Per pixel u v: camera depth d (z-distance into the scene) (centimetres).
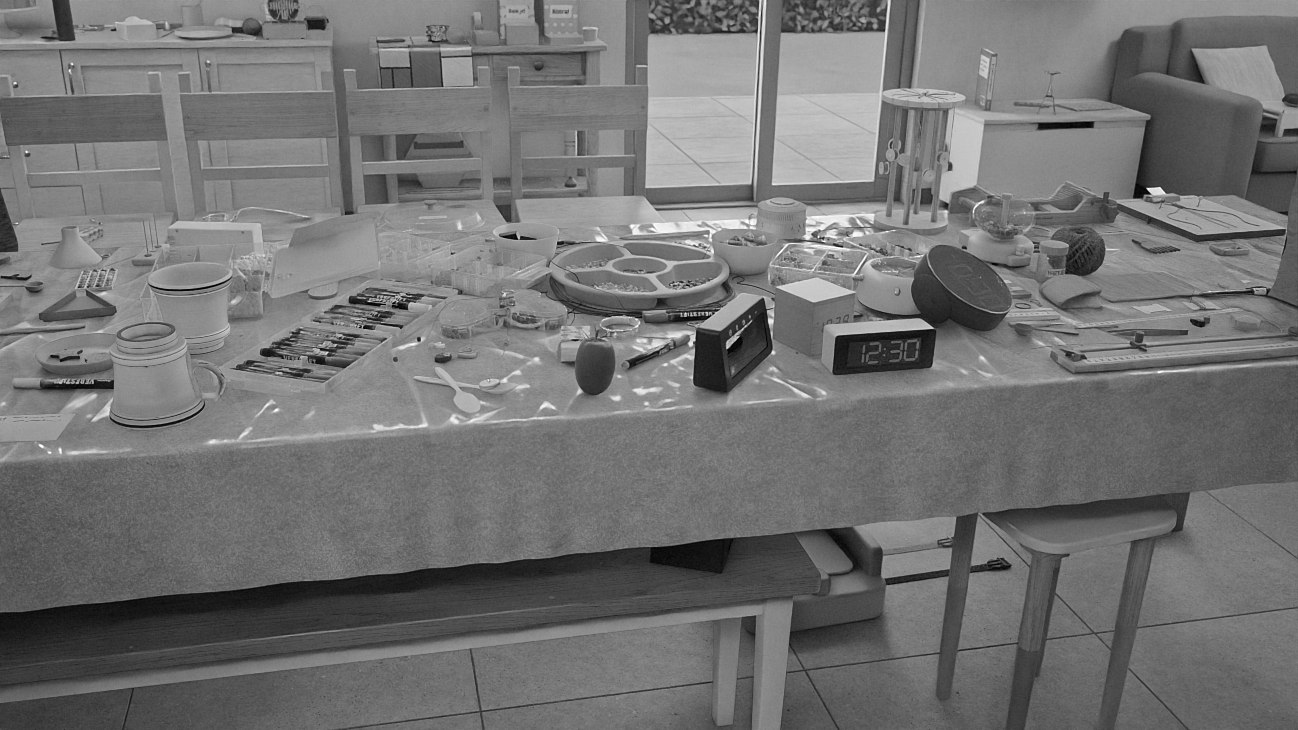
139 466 138.8
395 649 166.7
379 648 166.1
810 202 545.1
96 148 427.6
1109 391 165.3
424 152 474.1
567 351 165.2
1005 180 508.3
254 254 199.3
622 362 163.3
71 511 139.0
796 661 229.2
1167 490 173.6
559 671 225.0
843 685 222.6
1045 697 220.4
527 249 201.2
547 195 510.8
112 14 448.4
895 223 229.3
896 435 160.3
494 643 169.9
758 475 157.4
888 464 161.8
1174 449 171.3
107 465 137.9
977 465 164.8
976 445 163.5
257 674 222.6
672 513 155.9
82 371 158.3
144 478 139.6
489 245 216.2
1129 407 167.0
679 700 217.8
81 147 425.6
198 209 345.4
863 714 215.0
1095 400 165.3
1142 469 170.9
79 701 214.6
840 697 219.4
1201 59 518.6
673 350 170.5
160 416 143.6
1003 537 273.5
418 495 148.1
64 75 415.8
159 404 143.6
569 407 151.8
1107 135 510.9
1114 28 539.5
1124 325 183.3
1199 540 273.8
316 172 349.0
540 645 232.4
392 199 466.6
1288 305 193.3
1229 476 175.1
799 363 166.8
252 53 426.5
